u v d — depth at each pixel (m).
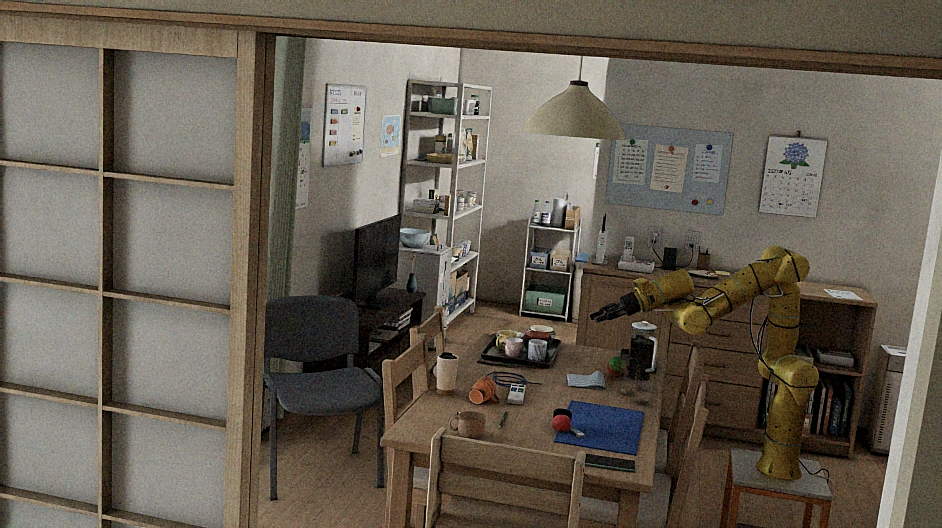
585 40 1.176
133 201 1.454
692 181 5.370
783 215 5.277
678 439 3.474
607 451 2.861
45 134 1.476
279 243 4.493
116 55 1.420
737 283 3.017
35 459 1.585
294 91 4.402
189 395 1.485
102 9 1.345
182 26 1.344
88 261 1.493
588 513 3.088
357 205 5.852
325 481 4.196
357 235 5.272
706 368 5.087
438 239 7.918
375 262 5.610
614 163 5.467
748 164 5.281
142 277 1.472
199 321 1.459
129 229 1.464
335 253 5.576
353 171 5.709
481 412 3.125
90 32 1.391
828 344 5.320
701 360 5.087
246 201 1.369
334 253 5.560
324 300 4.383
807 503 3.342
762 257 3.155
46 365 1.548
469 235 8.127
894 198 5.113
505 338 3.868
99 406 1.500
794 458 3.145
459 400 3.231
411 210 6.831
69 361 1.534
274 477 3.969
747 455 3.332
